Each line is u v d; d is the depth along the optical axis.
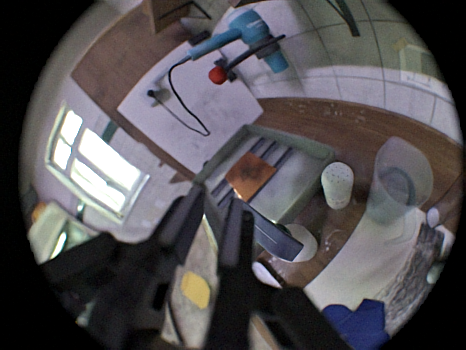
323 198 0.301
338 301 0.133
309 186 0.285
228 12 0.249
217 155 0.677
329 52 0.211
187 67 0.475
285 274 0.246
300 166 0.397
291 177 0.397
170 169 1.506
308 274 0.216
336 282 0.165
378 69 0.135
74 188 0.849
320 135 0.413
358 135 0.310
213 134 0.686
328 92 0.338
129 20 0.202
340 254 0.198
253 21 0.175
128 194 1.441
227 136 0.728
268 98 0.629
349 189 0.195
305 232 0.180
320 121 0.446
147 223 1.591
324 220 0.269
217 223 0.466
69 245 0.645
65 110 0.505
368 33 0.081
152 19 0.195
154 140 0.550
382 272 0.108
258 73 0.517
